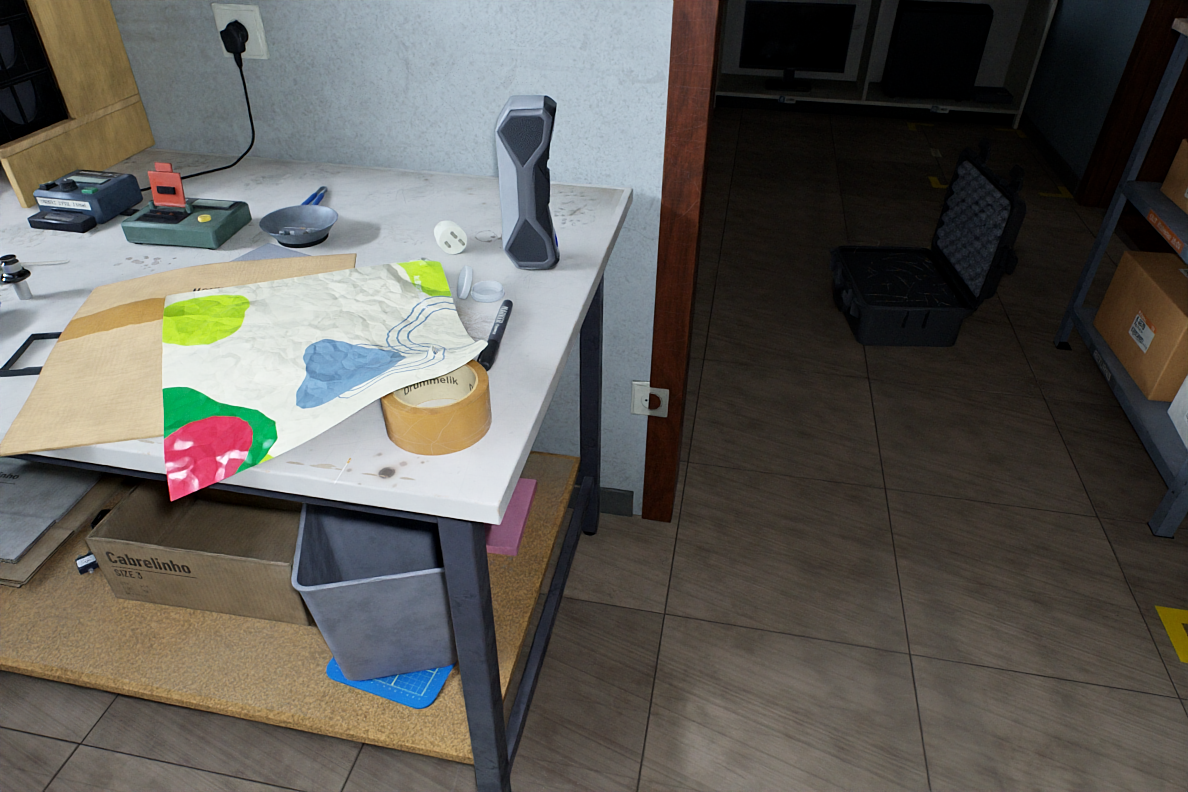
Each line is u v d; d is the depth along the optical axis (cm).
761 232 293.3
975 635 147.6
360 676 115.7
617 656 143.1
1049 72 370.5
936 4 387.8
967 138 384.3
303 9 123.2
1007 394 210.6
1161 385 184.0
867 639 146.6
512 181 95.7
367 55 125.5
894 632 147.9
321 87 130.0
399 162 135.1
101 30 127.3
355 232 112.5
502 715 97.8
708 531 168.6
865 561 162.2
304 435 72.1
